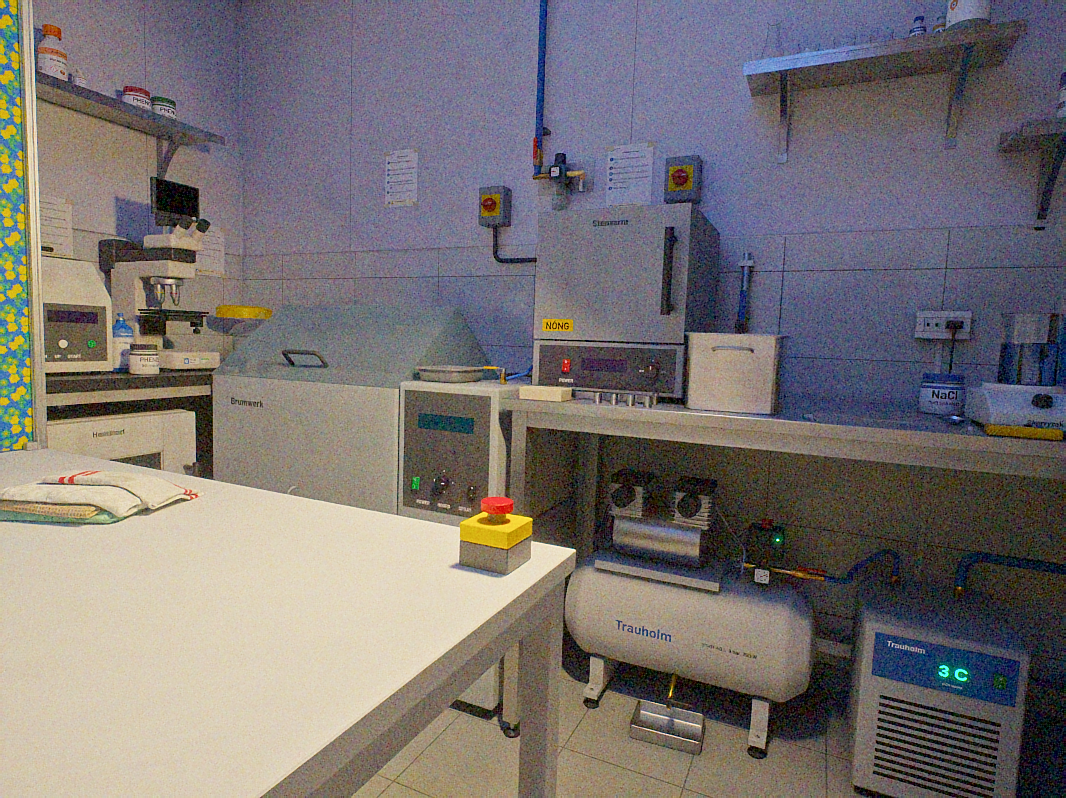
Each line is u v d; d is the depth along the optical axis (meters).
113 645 0.550
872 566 1.777
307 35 2.547
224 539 0.838
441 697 0.579
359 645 0.565
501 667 1.683
